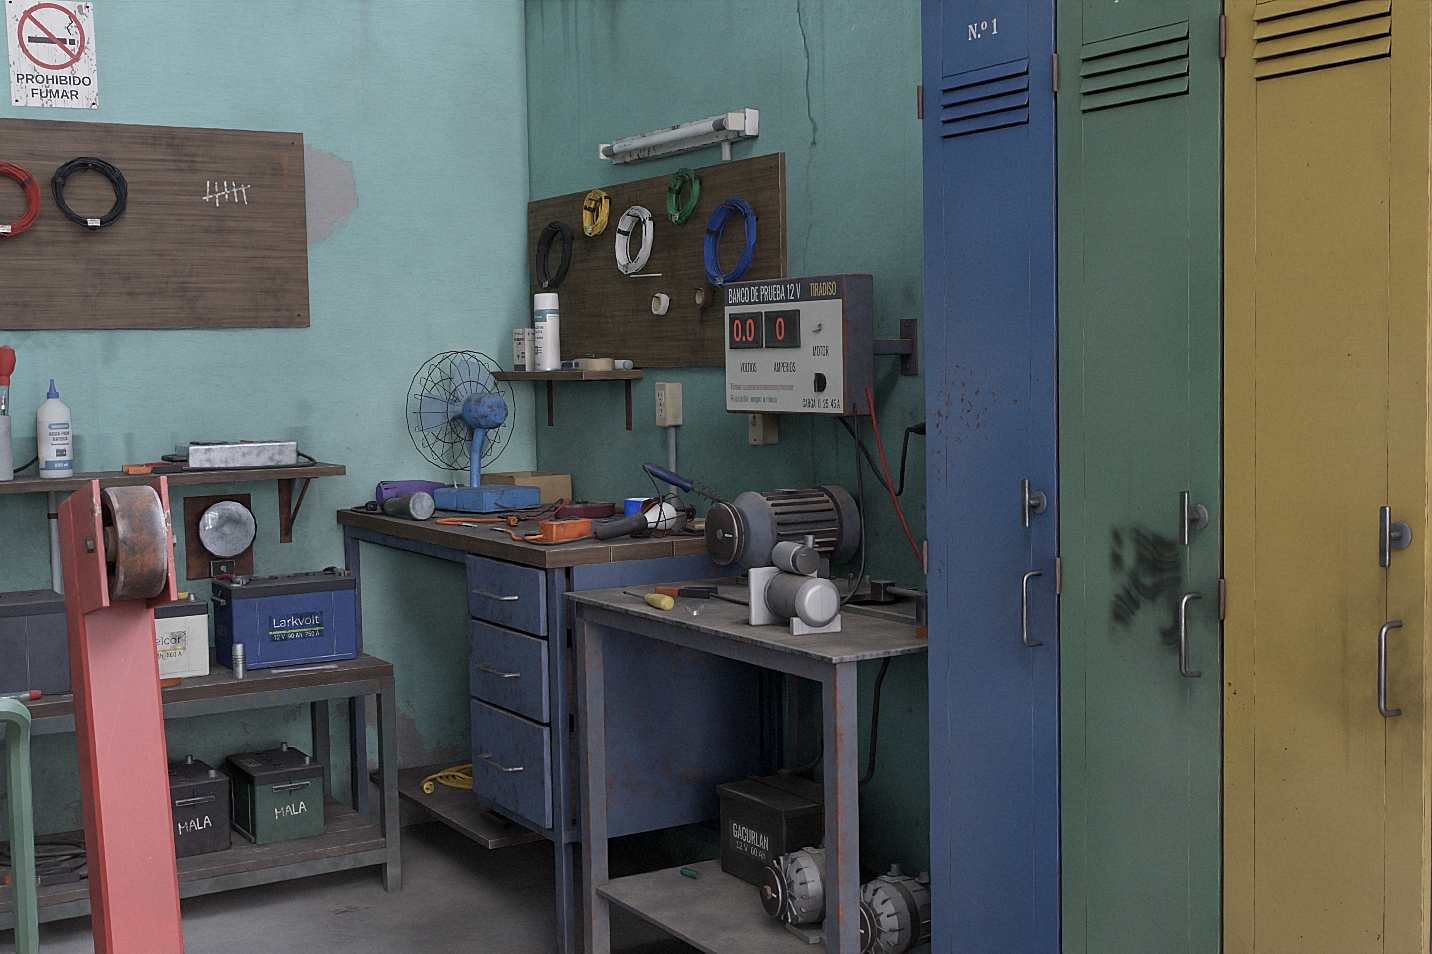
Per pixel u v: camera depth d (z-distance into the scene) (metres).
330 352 4.586
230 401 4.456
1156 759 2.288
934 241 2.625
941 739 2.675
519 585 3.634
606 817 3.481
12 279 4.151
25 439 4.203
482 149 4.781
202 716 4.460
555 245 4.696
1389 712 1.948
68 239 4.212
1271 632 2.112
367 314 4.634
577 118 4.585
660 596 3.214
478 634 3.833
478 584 3.818
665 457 4.281
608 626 3.593
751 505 3.418
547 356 4.519
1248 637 2.143
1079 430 2.379
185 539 4.407
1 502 4.182
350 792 4.677
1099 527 2.356
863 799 3.641
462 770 4.614
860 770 3.645
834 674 2.703
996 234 2.503
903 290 3.432
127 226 4.282
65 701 3.757
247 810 4.166
